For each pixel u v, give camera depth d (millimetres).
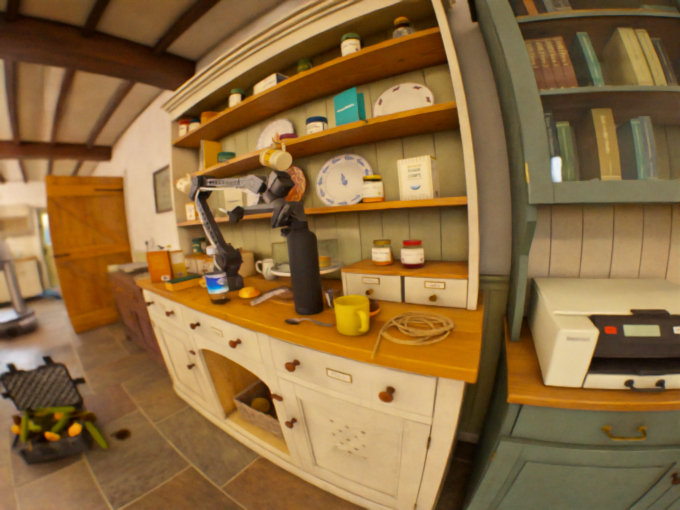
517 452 372
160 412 1109
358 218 967
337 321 557
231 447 919
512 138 529
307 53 913
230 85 1109
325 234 1057
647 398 251
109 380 1334
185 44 1258
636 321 308
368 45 813
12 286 1794
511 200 685
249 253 1197
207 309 770
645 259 494
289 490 698
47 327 2061
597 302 411
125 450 778
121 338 2022
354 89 710
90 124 2021
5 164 2177
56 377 854
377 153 883
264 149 828
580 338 342
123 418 999
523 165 436
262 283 1060
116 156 2684
